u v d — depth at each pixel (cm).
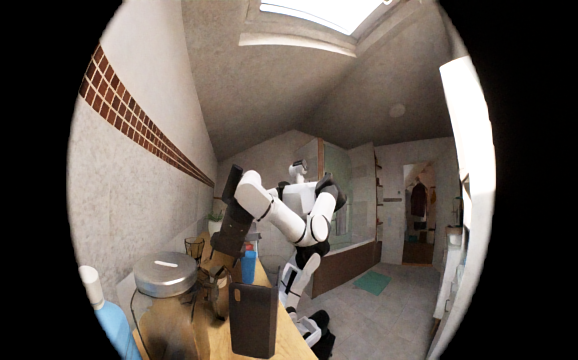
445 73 31.6
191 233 68.4
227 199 33.6
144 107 19.8
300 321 83.8
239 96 78.4
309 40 64.2
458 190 95.0
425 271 146.2
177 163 44.0
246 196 30.3
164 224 34.8
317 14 52.5
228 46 42.1
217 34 34.6
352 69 112.0
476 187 19.6
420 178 333.3
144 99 19.0
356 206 286.2
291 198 74.6
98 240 7.4
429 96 100.5
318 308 133.9
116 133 12.0
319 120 218.4
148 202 25.3
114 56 6.3
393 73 101.1
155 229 28.7
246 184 29.7
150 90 20.4
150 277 9.3
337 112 190.9
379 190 265.3
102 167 9.3
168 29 18.3
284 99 116.2
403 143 230.8
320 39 68.7
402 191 225.8
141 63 14.2
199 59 39.6
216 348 17.2
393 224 232.5
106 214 10.3
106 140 9.7
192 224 70.9
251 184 29.9
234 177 32.8
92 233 6.2
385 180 257.7
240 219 32.7
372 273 197.8
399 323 78.0
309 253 75.1
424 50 57.5
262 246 190.1
